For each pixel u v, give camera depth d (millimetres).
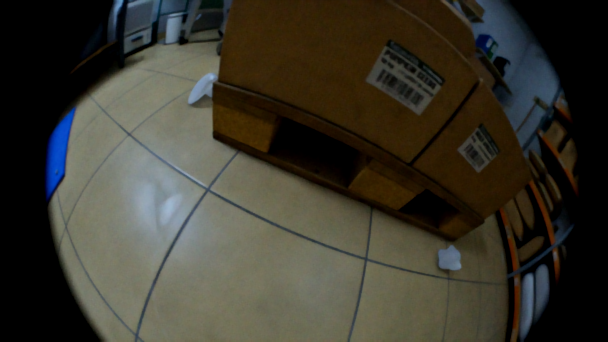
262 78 239
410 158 281
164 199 232
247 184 320
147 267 154
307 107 264
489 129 178
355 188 363
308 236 302
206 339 132
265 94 260
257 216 291
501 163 204
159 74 438
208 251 222
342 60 196
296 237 293
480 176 249
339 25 159
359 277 281
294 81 235
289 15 157
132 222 176
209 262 212
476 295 320
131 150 240
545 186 357
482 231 588
